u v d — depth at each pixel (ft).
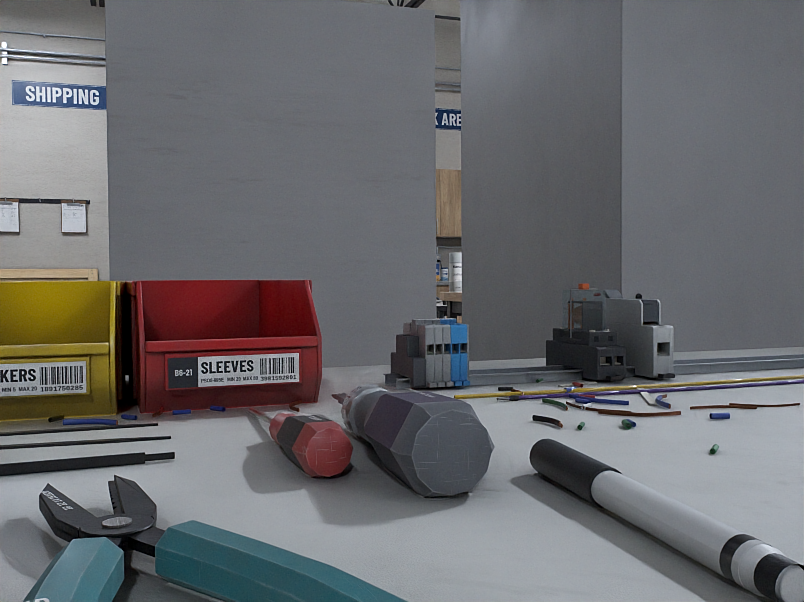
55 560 0.606
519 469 1.054
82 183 25.965
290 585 0.563
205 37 3.173
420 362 1.791
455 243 30.241
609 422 1.387
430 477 0.898
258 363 1.542
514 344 5.029
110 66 3.063
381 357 3.447
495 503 0.897
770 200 4.203
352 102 3.374
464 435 0.907
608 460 1.102
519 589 0.650
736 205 4.133
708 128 4.063
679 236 4.024
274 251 3.286
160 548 0.654
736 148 4.123
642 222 3.952
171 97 3.138
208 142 3.188
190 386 1.498
